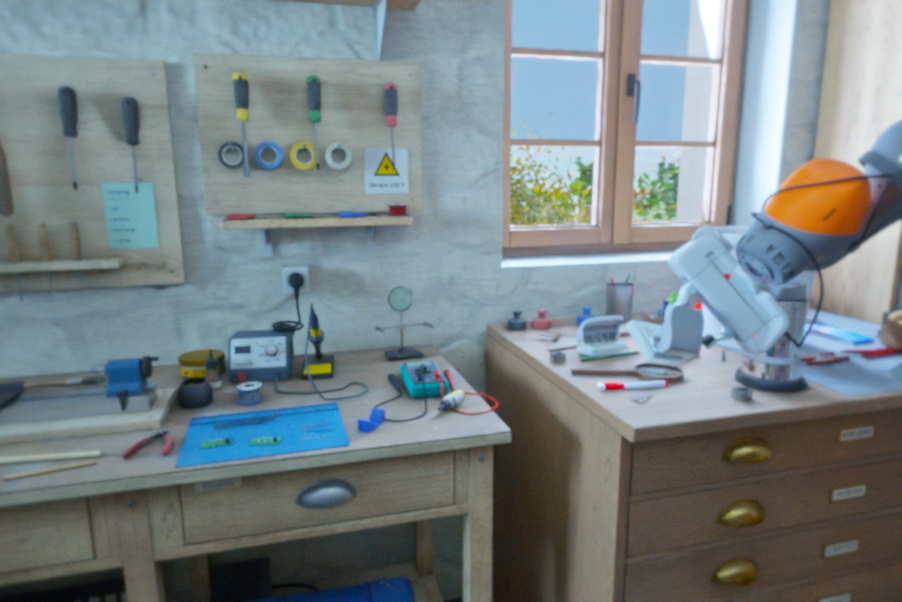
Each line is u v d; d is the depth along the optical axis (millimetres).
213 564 1597
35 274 1342
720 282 916
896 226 1598
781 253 892
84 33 1297
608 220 1903
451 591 1800
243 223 1361
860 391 1110
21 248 1325
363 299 1569
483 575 1146
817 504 1142
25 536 915
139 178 1334
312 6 1404
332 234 1516
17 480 901
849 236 901
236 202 1424
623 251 1965
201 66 1351
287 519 1021
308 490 1013
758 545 1121
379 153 1489
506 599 1619
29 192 1309
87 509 933
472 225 1607
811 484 1128
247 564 1514
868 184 889
